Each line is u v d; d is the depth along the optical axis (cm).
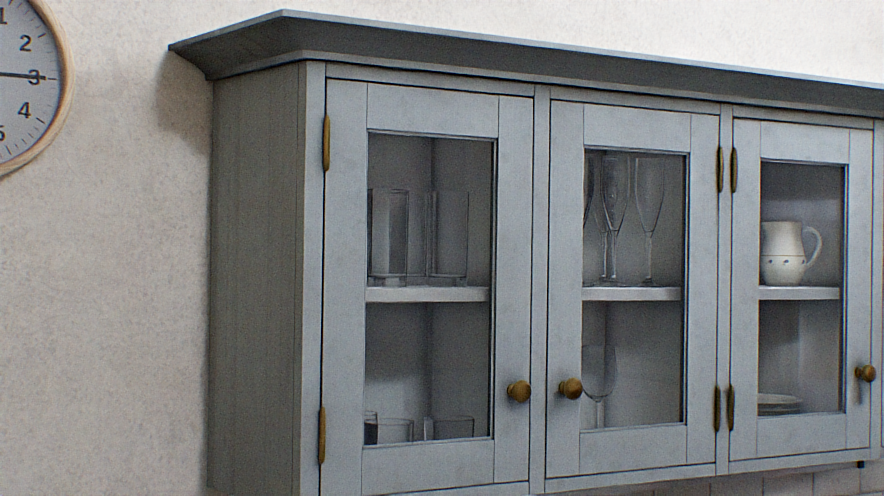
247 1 218.2
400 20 234.0
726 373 232.0
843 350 248.9
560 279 212.3
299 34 183.1
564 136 212.8
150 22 209.2
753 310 235.6
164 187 210.4
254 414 199.4
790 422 240.7
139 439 208.2
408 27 188.1
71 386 202.4
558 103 212.1
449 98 200.9
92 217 204.1
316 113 188.7
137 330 208.0
